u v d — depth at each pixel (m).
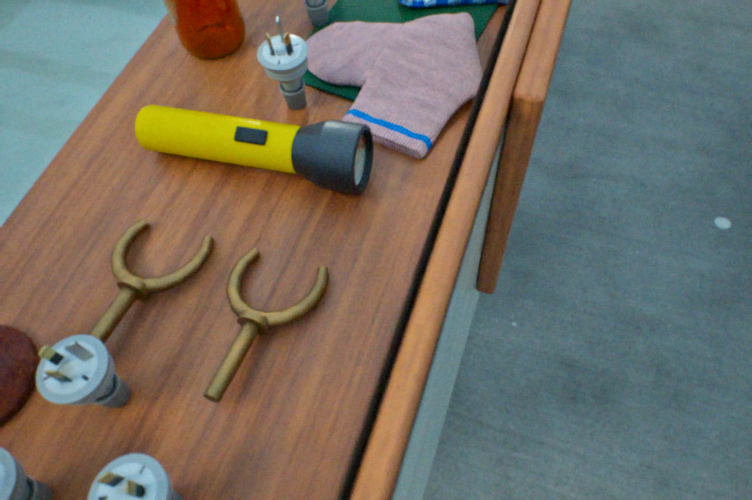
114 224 0.420
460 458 0.933
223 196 0.429
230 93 0.484
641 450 0.928
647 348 1.014
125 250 0.397
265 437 0.337
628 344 1.019
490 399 0.979
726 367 0.990
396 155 0.443
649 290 1.071
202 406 0.348
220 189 0.433
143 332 0.375
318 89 0.482
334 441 0.334
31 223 0.424
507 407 0.971
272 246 0.405
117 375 0.339
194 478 0.327
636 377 0.989
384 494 0.180
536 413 0.964
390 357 0.228
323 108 0.472
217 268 0.398
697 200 1.169
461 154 0.287
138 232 0.409
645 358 1.005
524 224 1.158
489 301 1.074
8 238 0.418
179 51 0.514
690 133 1.259
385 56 0.465
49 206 0.431
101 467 0.332
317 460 0.329
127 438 0.340
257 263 0.398
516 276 1.098
